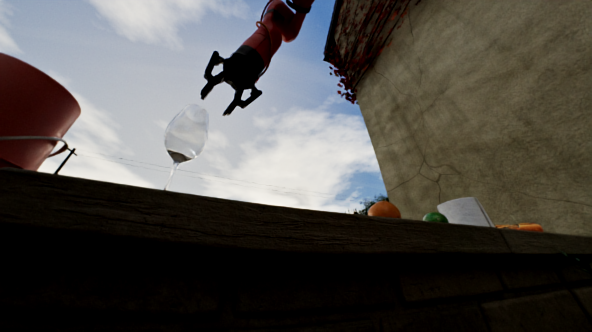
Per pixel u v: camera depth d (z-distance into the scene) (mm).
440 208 487
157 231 163
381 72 1767
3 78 226
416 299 233
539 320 280
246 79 380
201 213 184
